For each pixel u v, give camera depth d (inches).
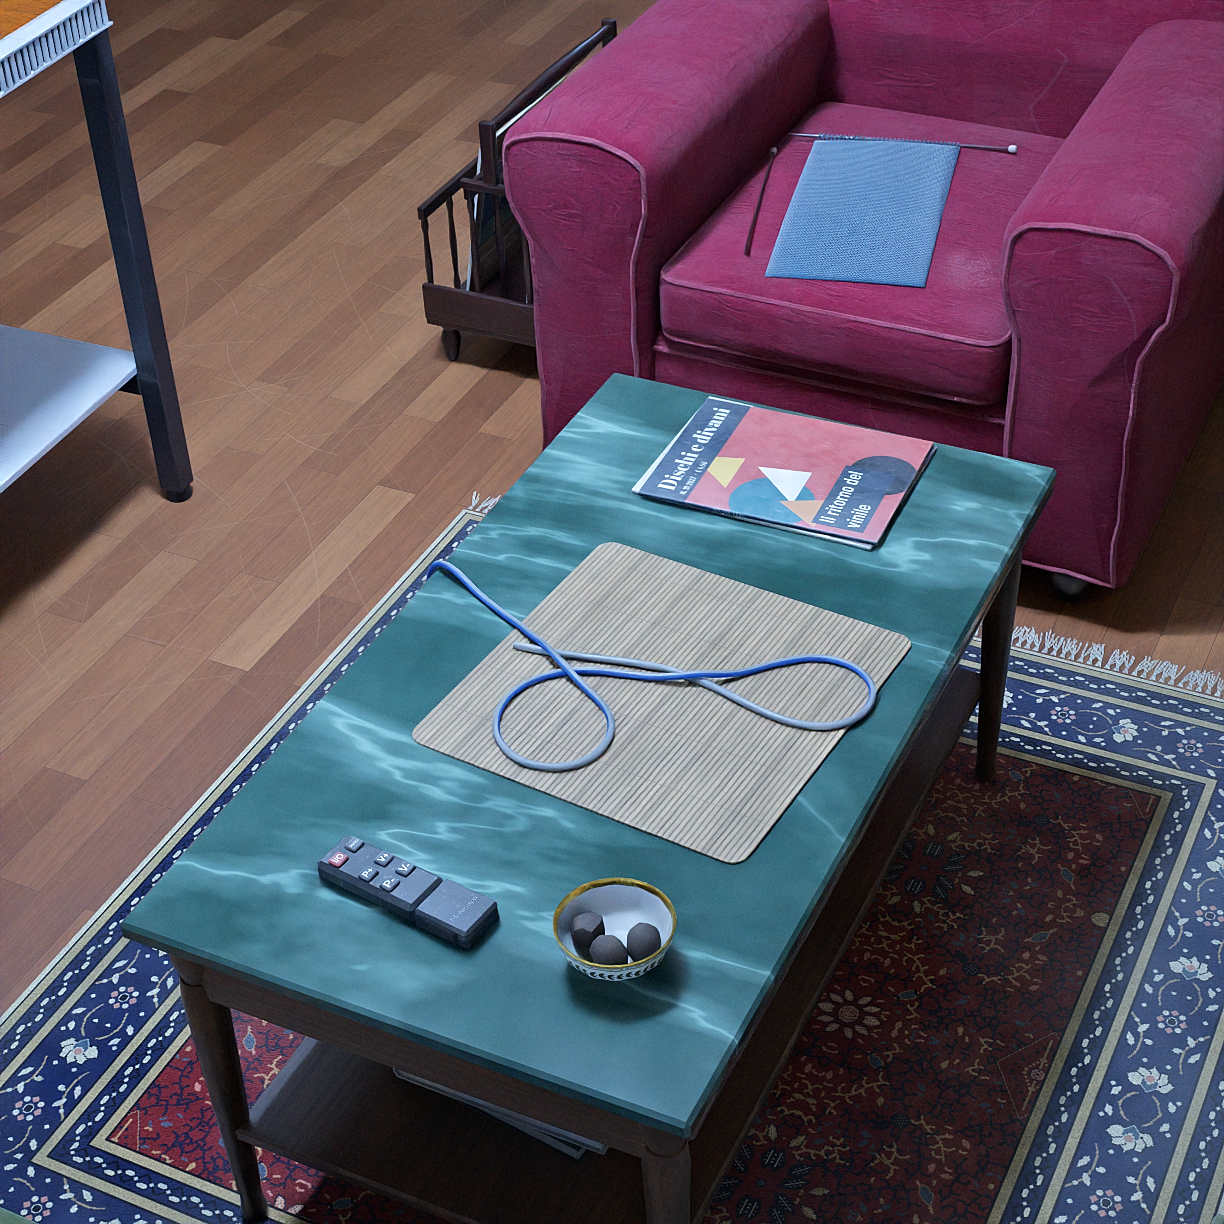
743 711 81.33
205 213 154.90
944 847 99.84
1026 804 101.91
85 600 118.22
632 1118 66.99
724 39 117.63
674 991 70.39
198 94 171.68
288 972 71.75
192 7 186.50
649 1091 67.12
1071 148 105.90
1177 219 99.62
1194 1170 84.75
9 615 117.41
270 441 130.31
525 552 90.22
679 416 98.14
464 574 89.16
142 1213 85.18
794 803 77.32
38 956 96.89
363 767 79.82
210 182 158.89
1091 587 113.89
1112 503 107.26
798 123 126.60
